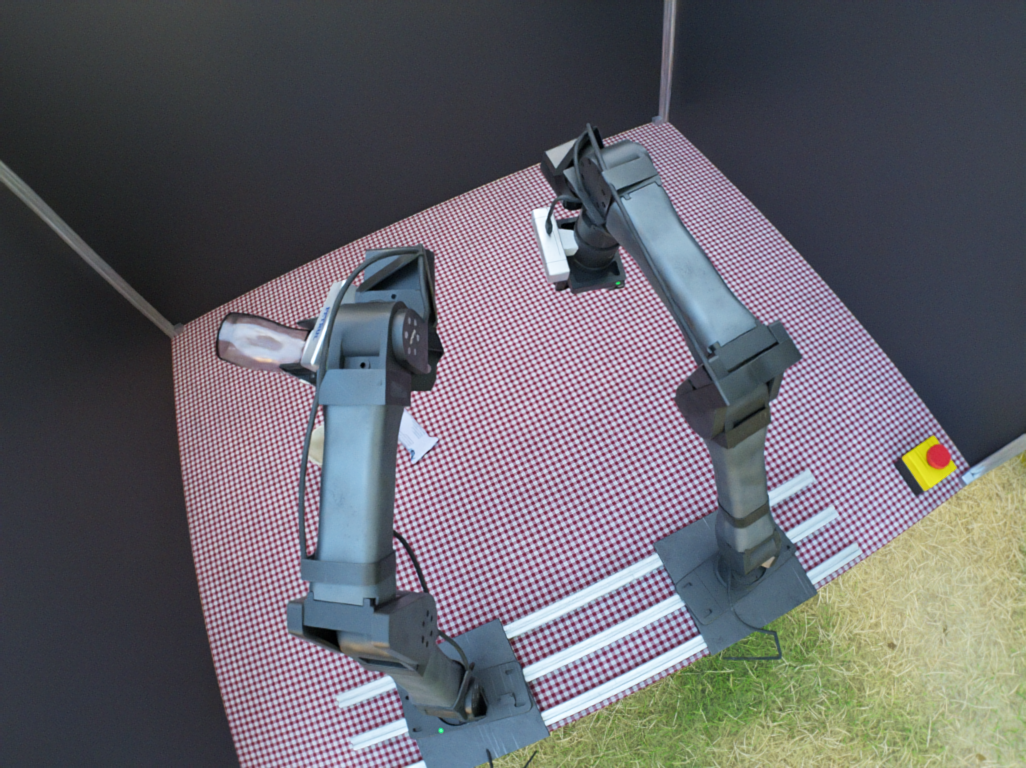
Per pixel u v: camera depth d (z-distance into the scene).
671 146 1.247
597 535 0.853
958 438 0.808
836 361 0.932
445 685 0.554
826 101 0.784
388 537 0.415
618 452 0.913
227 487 0.980
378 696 0.776
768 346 0.463
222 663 0.822
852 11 0.637
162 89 0.764
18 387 0.634
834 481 0.834
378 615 0.372
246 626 0.849
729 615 0.743
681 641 0.760
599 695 0.724
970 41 0.503
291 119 0.927
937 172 0.645
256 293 1.205
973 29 0.493
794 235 1.040
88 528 0.678
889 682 1.342
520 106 1.117
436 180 1.192
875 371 0.911
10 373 0.626
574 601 0.794
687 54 1.073
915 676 1.333
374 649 0.427
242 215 1.044
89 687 0.543
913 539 1.522
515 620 0.808
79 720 0.504
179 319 1.175
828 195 0.891
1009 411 0.679
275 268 1.193
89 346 0.849
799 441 0.875
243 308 1.190
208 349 1.149
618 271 0.687
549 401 0.974
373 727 0.754
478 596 0.832
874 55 0.645
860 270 0.898
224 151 0.914
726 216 1.122
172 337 1.182
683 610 0.780
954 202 0.639
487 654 0.765
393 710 0.763
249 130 0.905
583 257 0.664
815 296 1.001
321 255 1.224
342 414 0.410
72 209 0.839
